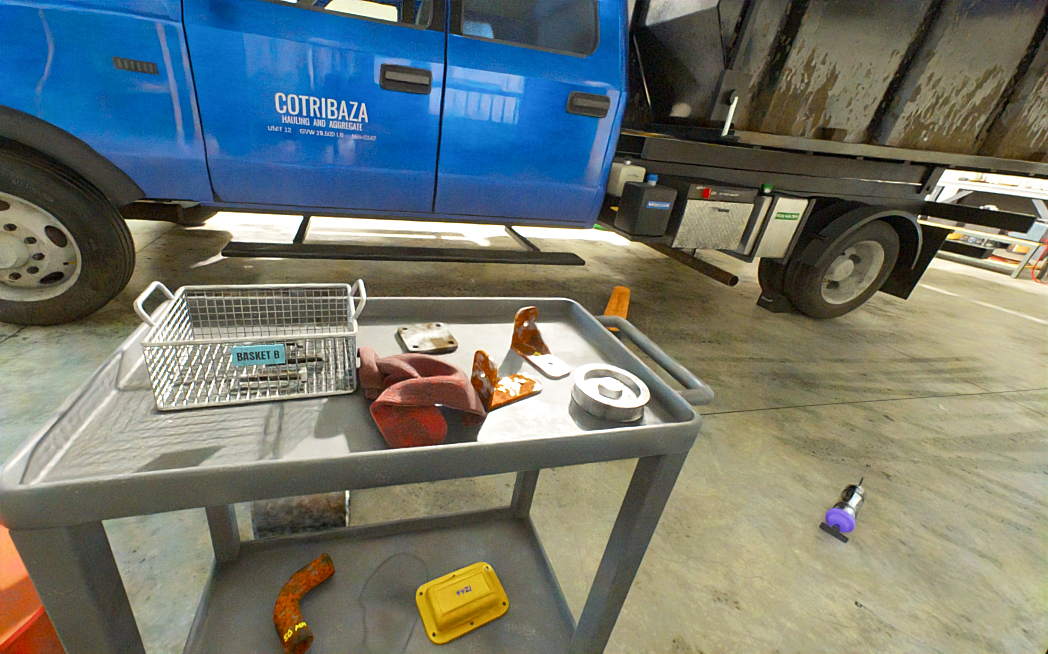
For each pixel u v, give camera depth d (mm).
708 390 654
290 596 892
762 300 3506
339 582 974
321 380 611
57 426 448
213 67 1845
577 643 815
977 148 2969
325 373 572
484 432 554
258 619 891
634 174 2787
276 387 590
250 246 2126
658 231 2635
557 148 2374
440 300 843
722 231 2773
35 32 1678
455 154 2259
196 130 1937
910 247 3257
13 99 1740
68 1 1661
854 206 3102
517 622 938
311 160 2107
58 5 1655
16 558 657
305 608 918
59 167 1946
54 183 1851
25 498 372
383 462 453
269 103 1953
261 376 546
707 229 2737
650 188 2498
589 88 2256
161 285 573
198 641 846
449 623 900
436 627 903
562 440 507
